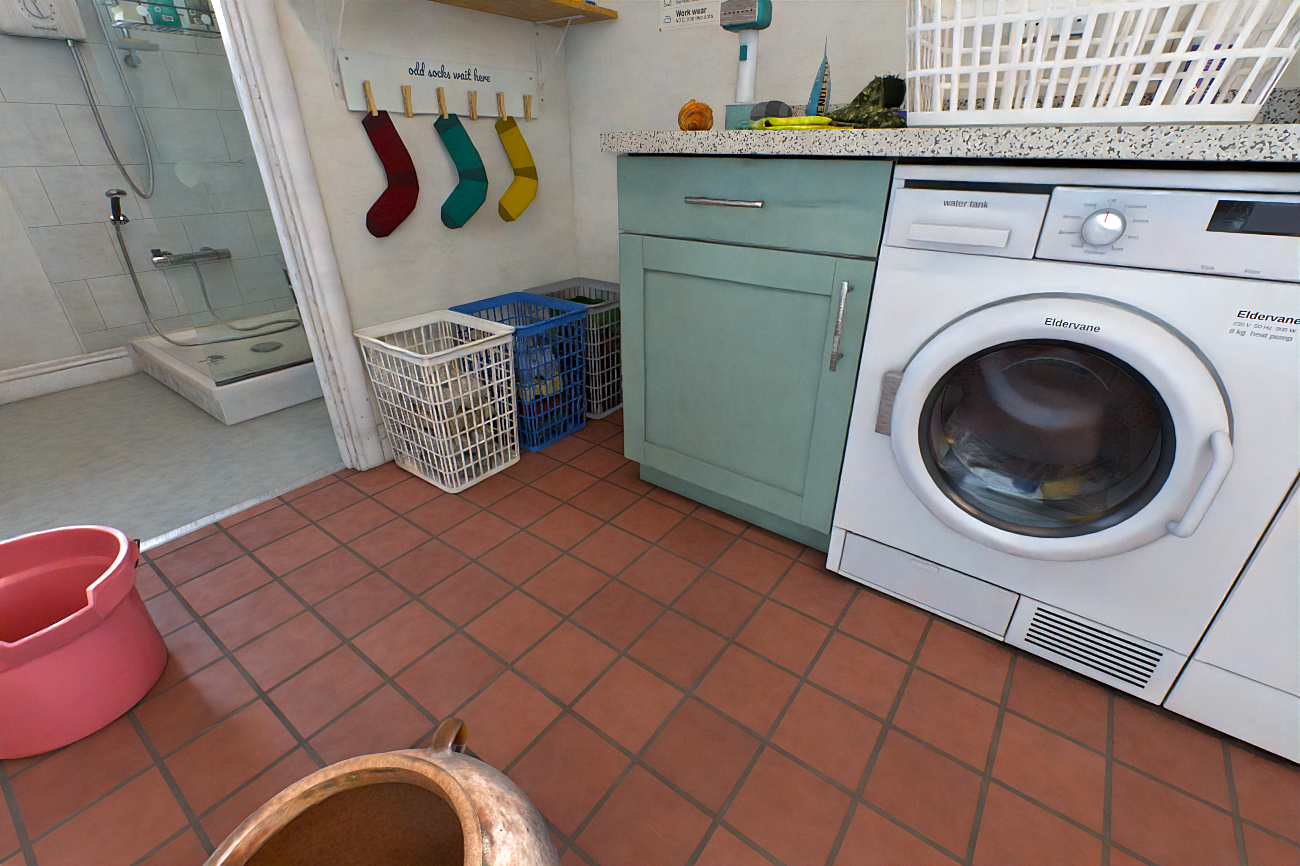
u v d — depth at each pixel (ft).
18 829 2.683
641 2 5.502
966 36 4.148
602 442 6.155
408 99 4.922
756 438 4.252
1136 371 2.633
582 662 3.550
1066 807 2.780
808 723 3.180
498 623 3.837
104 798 2.810
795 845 2.628
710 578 4.237
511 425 5.959
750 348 4.003
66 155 6.888
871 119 3.461
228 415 6.468
